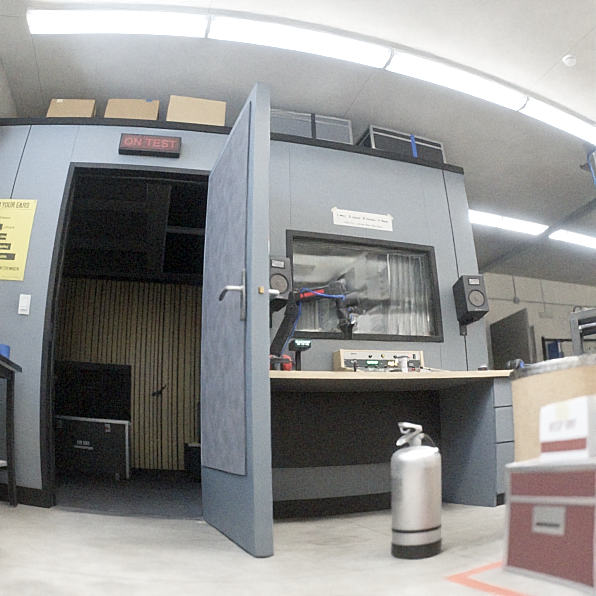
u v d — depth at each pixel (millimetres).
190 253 4995
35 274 2514
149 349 5535
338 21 2723
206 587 1191
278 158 3186
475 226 5807
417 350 3093
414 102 3547
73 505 2414
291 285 2742
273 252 2987
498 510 2191
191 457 4741
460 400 2757
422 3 2516
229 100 3504
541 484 1070
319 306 6336
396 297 3320
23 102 3137
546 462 1109
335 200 3221
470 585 1070
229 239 2234
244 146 2165
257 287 1876
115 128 2904
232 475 1918
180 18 2551
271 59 3078
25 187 2619
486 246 6435
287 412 2679
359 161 3374
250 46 2937
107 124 2880
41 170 2679
